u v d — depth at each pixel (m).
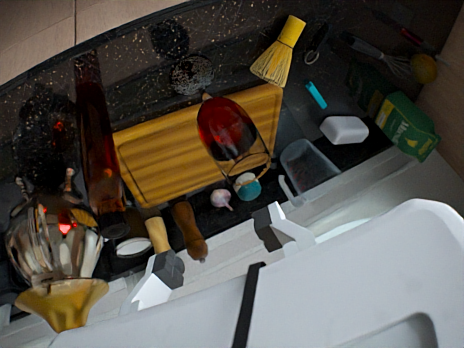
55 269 0.320
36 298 0.292
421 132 0.659
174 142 0.485
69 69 0.308
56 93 0.323
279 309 0.079
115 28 0.323
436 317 0.054
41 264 0.284
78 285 0.321
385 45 0.539
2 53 0.389
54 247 0.330
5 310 0.538
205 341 0.082
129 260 0.737
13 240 0.317
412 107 0.697
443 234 0.069
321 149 0.808
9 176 0.381
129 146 0.442
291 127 0.644
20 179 0.386
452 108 0.712
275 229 0.124
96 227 0.403
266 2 0.355
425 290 0.060
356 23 0.454
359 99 0.676
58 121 0.358
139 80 0.373
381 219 0.086
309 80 0.534
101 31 0.354
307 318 0.072
